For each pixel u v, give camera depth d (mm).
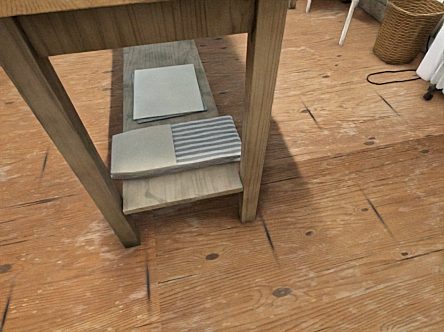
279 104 1366
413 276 833
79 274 849
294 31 1864
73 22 392
